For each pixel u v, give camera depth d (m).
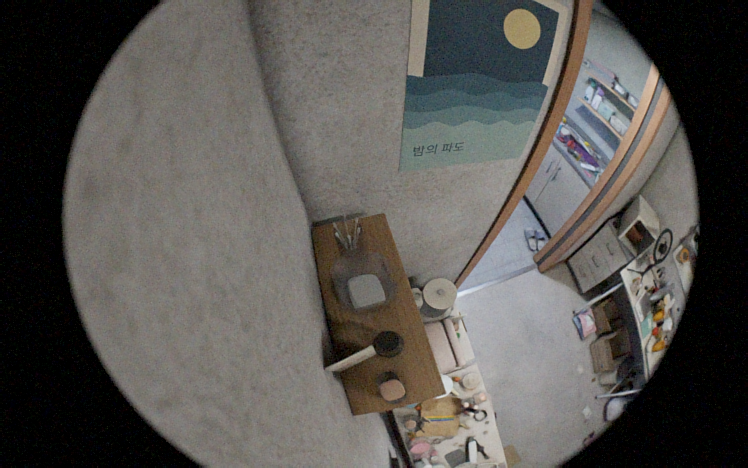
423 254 0.843
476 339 1.629
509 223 2.227
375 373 0.346
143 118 0.055
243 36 0.173
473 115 0.409
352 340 0.380
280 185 0.309
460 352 0.679
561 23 0.233
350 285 0.410
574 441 0.800
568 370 1.336
